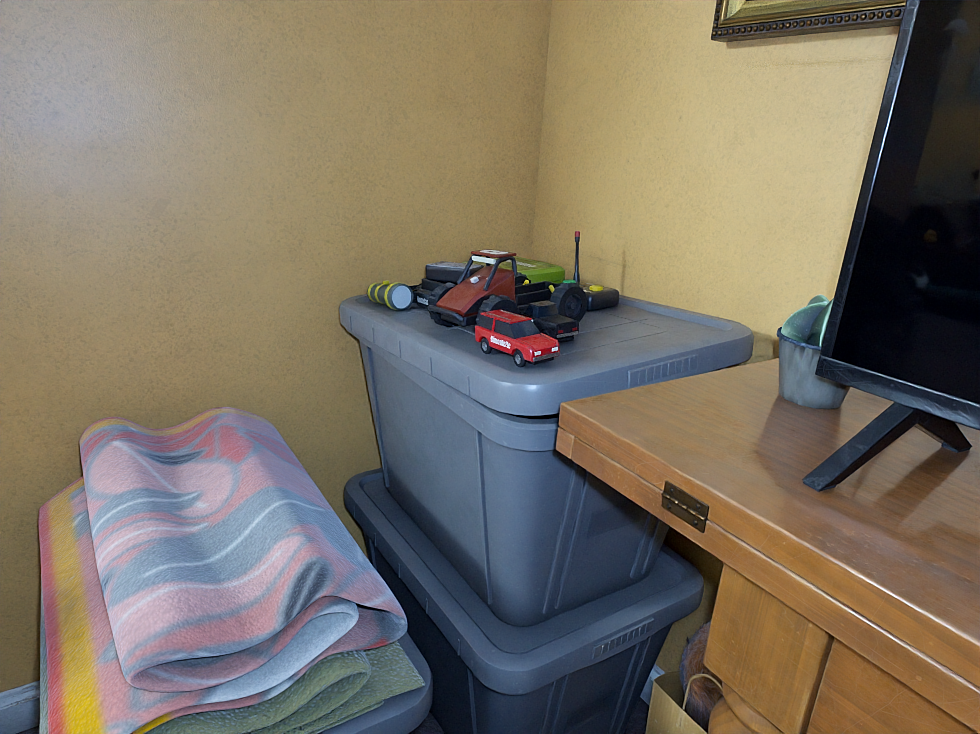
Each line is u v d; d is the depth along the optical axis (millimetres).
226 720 663
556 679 877
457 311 869
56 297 954
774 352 933
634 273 1144
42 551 869
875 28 763
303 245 1124
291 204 1091
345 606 715
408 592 1103
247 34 978
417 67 1132
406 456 1063
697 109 987
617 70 1114
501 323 788
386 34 1086
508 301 855
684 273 1051
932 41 452
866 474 506
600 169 1181
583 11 1163
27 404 977
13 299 927
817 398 625
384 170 1159
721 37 898
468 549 938
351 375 1253
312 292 1159
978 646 336
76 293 966
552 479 783
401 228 1212
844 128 808
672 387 664
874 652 383
